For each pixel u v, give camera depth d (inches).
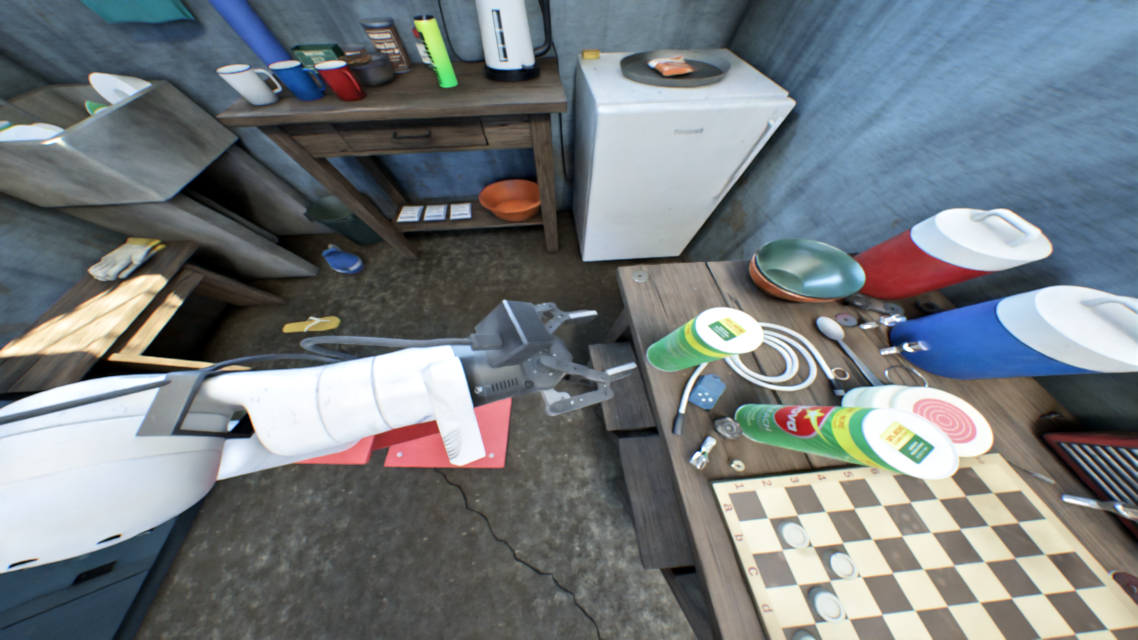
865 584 10.72
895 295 17.81
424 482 36.28
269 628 29.21
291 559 32.25
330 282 55.57
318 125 30.58
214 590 30.89
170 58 34.59
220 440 5.82
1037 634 9.93
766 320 17.86
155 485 4.60
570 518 33.94
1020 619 10.14
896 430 8.26
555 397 8.36
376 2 31.01
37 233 34.08
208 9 30.69
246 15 28.14
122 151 31.24
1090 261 13.75
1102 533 11.79
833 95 24.75
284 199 53.18
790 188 30.06
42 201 33.39
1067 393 14.79
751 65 33.56
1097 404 13.99
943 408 12.30
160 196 34.05
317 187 55.55
